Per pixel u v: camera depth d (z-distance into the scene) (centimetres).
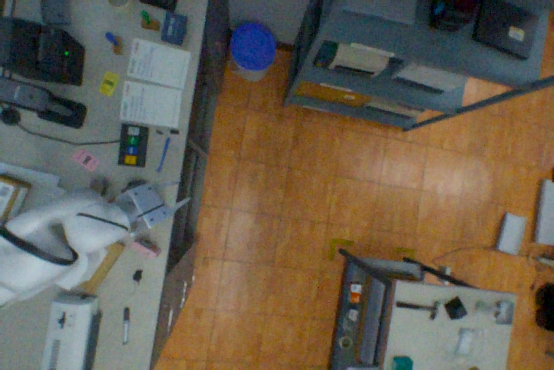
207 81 139.9
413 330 119.4
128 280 90.9
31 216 40.7
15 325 85.9
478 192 214.8
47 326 84.4
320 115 193.0
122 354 91.1
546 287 225.2
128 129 87.9
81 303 83.2
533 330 226.2
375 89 143.8
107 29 88.2
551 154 225.0
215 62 132.1
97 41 87.8
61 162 86.9
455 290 122.2
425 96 148.5
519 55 109.0
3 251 39.1
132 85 89.6
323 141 193.7
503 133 217.3
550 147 224.7
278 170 189.1
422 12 103.5
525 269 223.5
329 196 195.4
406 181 204.7
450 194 210.9
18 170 84.1
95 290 88.7
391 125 191.8
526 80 111.6
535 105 221.5
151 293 92.2
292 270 192.3
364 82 142.7
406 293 118.4
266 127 187.1
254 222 187.2
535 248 224.6
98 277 88.0
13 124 84.4
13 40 72.6
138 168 90.6
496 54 109.1
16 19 72.6
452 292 122.0
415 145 205.2
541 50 112.4
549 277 227.5
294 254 192.2
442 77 131.7
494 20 106.2
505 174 218.4
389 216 203.2
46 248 41.6
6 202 79.9
